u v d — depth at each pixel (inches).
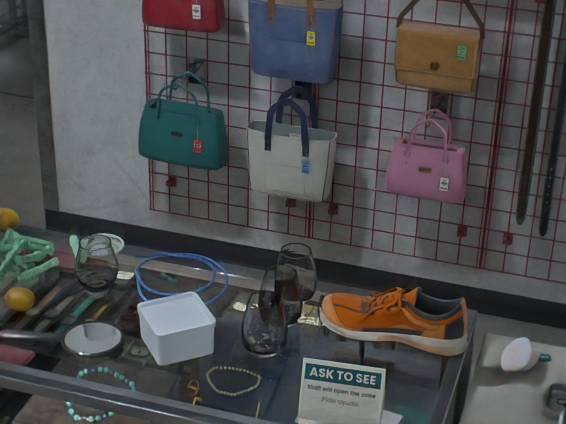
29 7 159.75
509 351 85.98
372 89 149.70
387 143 152.50
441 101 145.72
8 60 240.08
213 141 151.08
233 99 156.61
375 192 154.83
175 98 159.31
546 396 82.51
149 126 152.82
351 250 161.61
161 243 171.00
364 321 84.71
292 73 143.40
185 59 156.11
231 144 159.87
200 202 165.76
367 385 75.93
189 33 154.17
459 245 154.35
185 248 170.07
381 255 160.49
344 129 153.52
